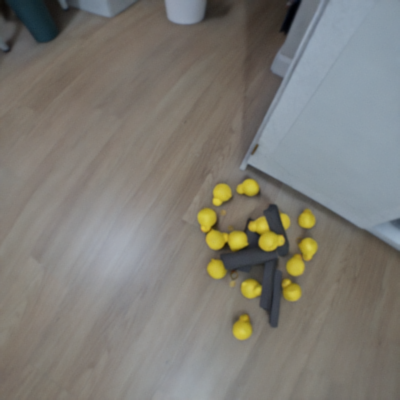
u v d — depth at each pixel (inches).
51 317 21.62
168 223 26.31
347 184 19.27
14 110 30.41
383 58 9.12
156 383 20.34
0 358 19.68
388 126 11.99
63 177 27.23
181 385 20.46
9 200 25.61
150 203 26.93
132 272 24.22
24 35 36.74
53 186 26.73
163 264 24.77
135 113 31.06
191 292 23.99
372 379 21.39
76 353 20.61
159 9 41.32
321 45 10.35
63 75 33.25
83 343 21.09
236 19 41.47
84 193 26.75
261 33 40.22
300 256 24.84
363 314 23.90
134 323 22.42
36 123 29.75
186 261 25.05
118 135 29.70
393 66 9.17
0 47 33.94
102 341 21.40
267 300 20.96
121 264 24.41
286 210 27.81
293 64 13.04
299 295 22.50
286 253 24.92
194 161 29.11
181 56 35.77
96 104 31.31
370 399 20.74
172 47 36.55
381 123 12.14
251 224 24.89
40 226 24.93
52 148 28.50
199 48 36.84
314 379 21.17
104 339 21.50
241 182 28.61
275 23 42.31
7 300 21.61
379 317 23.82
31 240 24.26
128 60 34.86
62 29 37.84
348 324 23.45
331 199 22.79
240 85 34.20
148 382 20.31
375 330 23.26
